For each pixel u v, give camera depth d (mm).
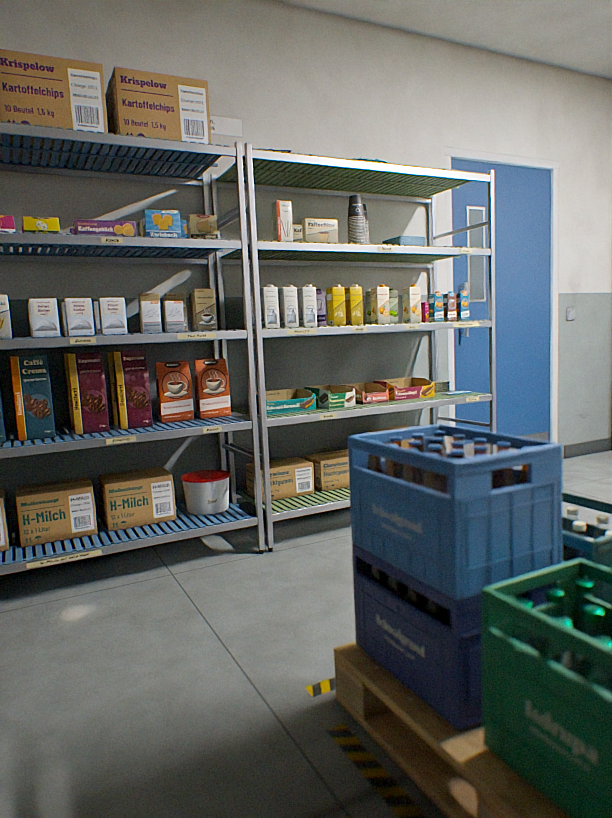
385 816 1170
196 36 2830
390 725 1409
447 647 1189
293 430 3250
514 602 1035
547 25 3363
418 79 3419
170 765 1341
